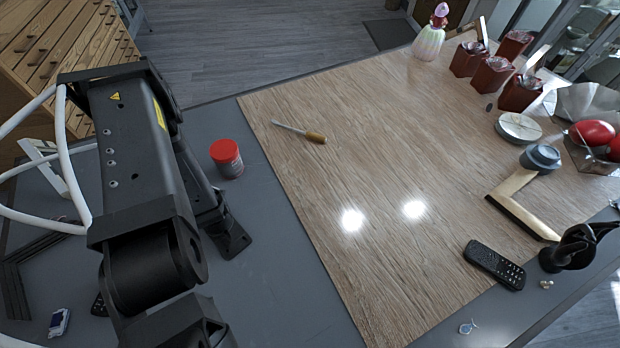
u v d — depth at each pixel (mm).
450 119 905
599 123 787
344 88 998
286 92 979
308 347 520
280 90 986
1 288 555
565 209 704
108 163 233
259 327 539
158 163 239
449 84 1020
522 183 726
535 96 850
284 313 554
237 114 911
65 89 255
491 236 657
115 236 194
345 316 552
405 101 958
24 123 1319
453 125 887
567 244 558
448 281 593
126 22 2583
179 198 226
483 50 996
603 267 619
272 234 657
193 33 2915
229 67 2543
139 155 243
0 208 217
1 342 174
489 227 671
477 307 566
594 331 1283
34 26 1269
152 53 2670
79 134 1467
